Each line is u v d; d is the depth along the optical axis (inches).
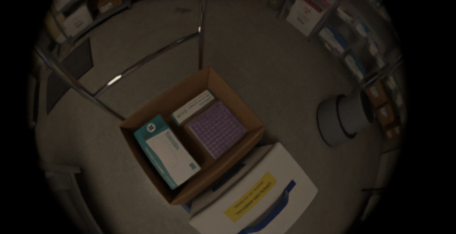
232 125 20.92
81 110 26.39
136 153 14.46
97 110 27.54
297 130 32.71
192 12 47.82
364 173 27.83
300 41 50.19
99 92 11.02
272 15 55.78
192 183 16.04
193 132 21.77
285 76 39.71
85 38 37.50
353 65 39.67
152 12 46.16
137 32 40.30
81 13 28.63
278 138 31.23
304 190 12.30
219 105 22.40
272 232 9.79
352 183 26.25
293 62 43.18
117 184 21.46
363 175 27.45
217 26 45.26
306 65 43.96
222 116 21.25
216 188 15.75
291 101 36.19
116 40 37.98
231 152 18.12
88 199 16.95
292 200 11.73
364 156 31.18
